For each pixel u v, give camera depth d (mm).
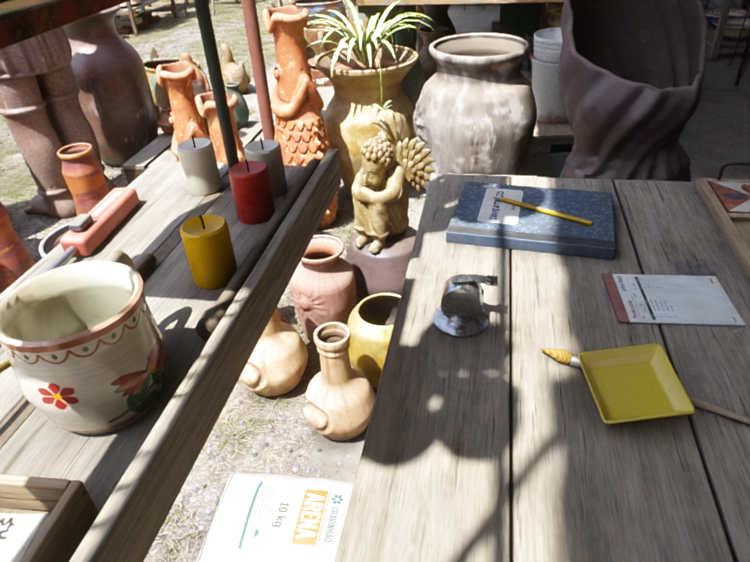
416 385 628
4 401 397
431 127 2150
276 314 1694
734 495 504
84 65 2941
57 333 389
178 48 5607
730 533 477
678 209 911
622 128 1563
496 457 548
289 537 1290
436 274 797
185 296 488
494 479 528
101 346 329
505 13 3867
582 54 1727
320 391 1571
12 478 308
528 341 678
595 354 614
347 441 1649
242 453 1634
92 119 3083
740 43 4455
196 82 3067
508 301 741
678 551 466
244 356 441
